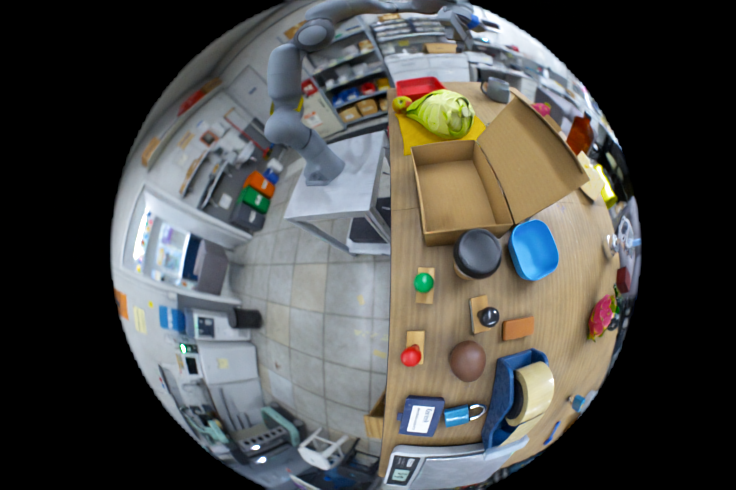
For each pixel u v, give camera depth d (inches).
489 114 13.36
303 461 19.34
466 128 11.61
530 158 5.77
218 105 38.63
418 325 10.42
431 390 8.42
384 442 7.27
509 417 3.30
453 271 10.70
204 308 48.37
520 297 8.28
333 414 38.50
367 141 26.93
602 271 4.08
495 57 23.14
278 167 91.73
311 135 18.62
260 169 87.60
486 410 6.03
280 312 59.30
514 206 7.58
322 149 21.49
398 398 8.91
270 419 34.01
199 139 37.58
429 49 29.56
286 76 8.86
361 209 22.22
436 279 10.97
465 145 10.97
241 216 67.24
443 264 11.09
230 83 32.82
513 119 5.99
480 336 8.64
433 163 13.65
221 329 47.27
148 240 59.44
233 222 69.16
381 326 44.83
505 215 8.48
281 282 63.53
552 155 4.15
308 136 18.29
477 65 29.84
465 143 10.77
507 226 7.96
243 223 71.27
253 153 79.38
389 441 7.22
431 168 13.60
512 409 3.52
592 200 5.67
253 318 58.26
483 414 5.95
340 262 55.86
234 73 26.97
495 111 13.18
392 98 20.82
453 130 12.04
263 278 69.11
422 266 11.58
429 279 8.43
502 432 3.50
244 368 47.10
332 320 50.50
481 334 8.66
